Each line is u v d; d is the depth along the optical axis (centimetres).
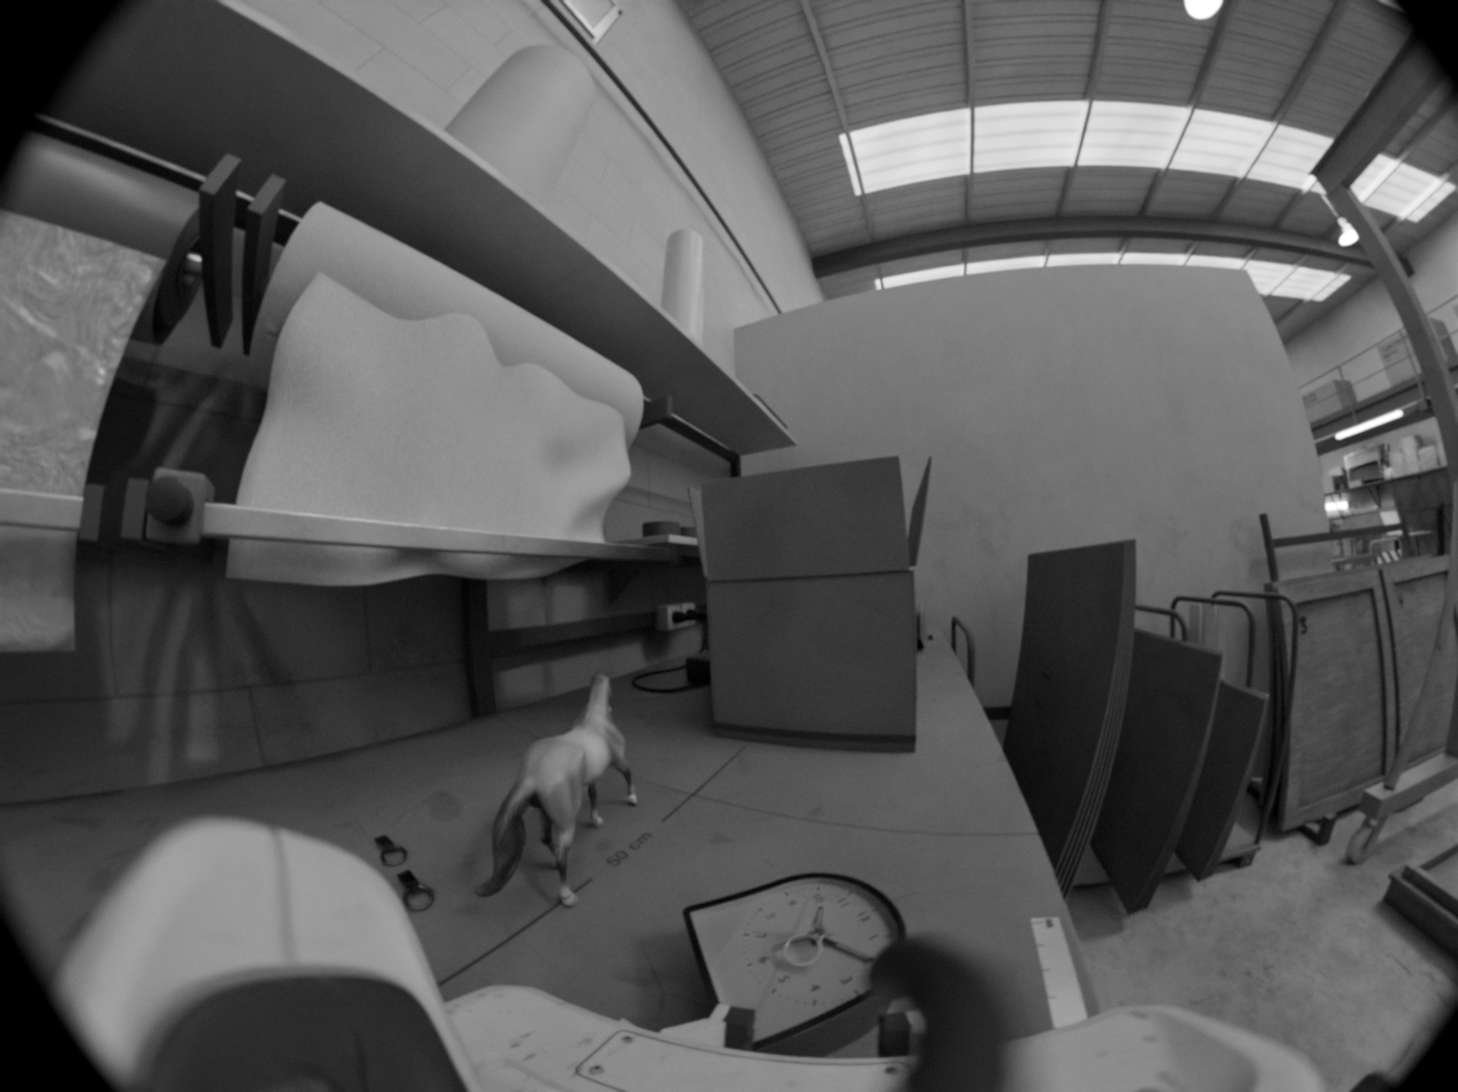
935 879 20.1
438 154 23.9
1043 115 200.9
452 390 32.8
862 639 45.8
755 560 51.2
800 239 446.1
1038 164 270.9
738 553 52.1
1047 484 124.0
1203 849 44.2
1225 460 85.4
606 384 58.0
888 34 158.7
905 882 20.5
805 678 48.1
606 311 66.8
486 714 55.5
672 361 89.7
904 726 42.8
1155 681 70.5
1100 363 112.5
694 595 138.3
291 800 17.6
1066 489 120.4
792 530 49.1
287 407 17.5
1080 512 117.6
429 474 30.6
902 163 323.3
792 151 321.4
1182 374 93.9
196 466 17.4
